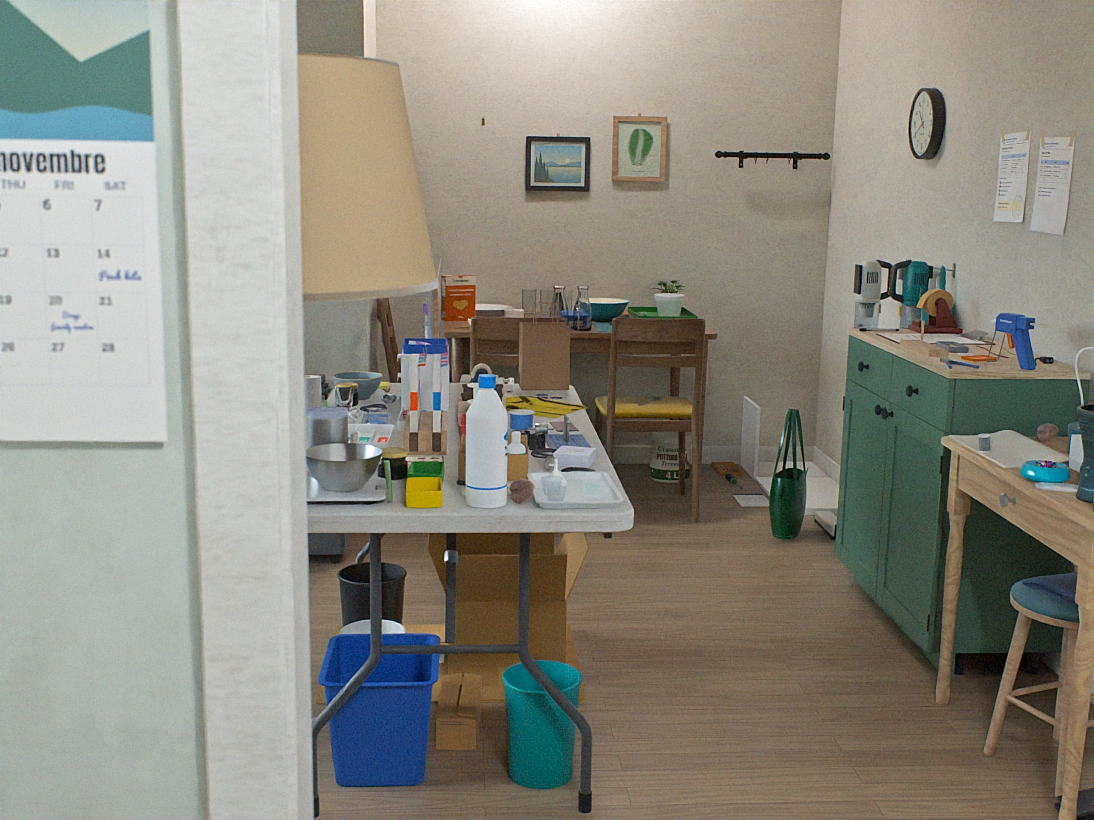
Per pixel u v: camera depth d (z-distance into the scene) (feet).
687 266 19.361
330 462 8.180
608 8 18.528
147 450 3.346
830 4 18.733
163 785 3.536
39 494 3.350
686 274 19.384
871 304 15.719
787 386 19.843
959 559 10.792
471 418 8.157
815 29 18.790
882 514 12.766
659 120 18.822
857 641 12.517
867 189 17.510
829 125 19.084
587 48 18.620
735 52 18.777
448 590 9.120
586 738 8.984
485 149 18.808
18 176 3.172
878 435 12.977
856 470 13.700
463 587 10.915
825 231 19.399
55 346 3.259
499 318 15.843
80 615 3.423
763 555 15.263
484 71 18.585
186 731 3.509
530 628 11.096
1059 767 9.412
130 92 3.153
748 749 10.139
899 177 16.221
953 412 11.093
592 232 19.159
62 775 3.510
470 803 9.203
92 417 3.300
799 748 10.172
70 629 3.429
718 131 18.989
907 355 12.064
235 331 3.255
